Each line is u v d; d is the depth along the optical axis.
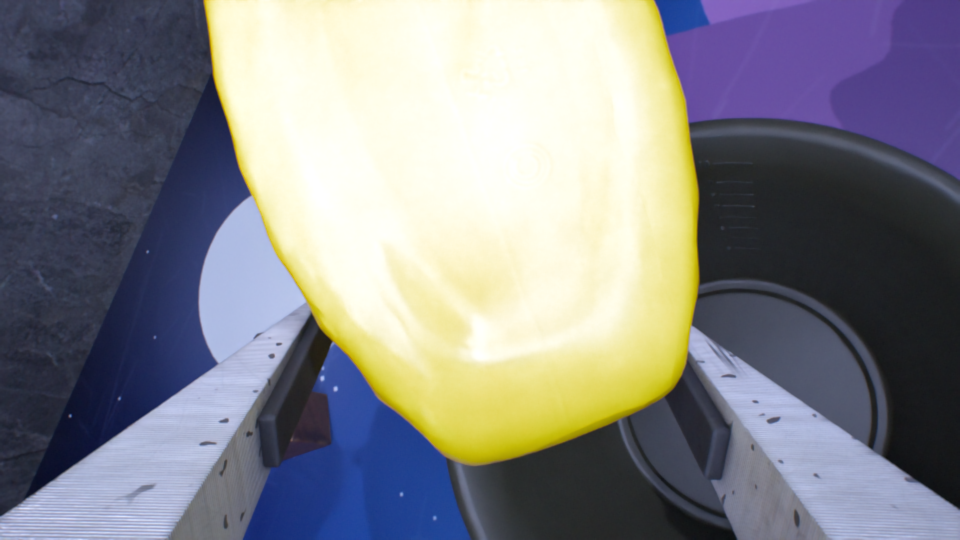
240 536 0.071
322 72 0.078
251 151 0.078
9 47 0.734
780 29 0.580
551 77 0.078
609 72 0.076
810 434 0.070
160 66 0.878
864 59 0.544
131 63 0.846
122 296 0.949
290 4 0.078
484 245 0.078
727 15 0.604
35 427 0.942
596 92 0.077
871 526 0.056
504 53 0.078
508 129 0.078
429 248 0.078
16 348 0.874
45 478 0.959
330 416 0.738
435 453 0.668
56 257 0.868
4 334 0.854
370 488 0.698
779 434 0.070
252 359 0.084
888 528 0.056
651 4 0.079
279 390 0.080
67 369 0.945
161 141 0.921
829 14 0.563
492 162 0.079
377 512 0.689
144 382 0.895
